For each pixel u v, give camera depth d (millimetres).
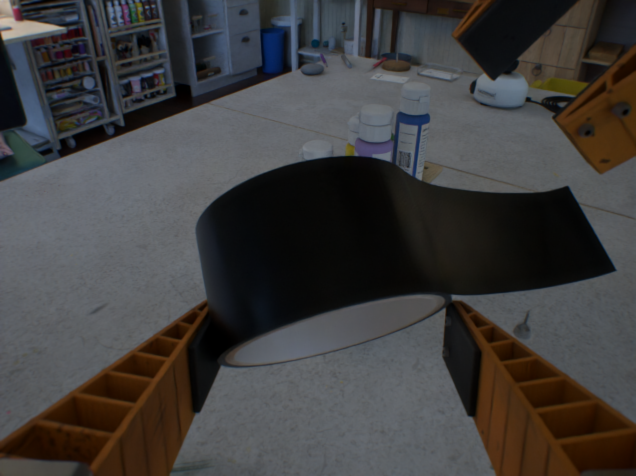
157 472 100
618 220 592
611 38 3074
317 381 382
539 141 800
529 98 930
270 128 830
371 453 331
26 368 387
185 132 811
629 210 613
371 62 1214
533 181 677
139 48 3082
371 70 1151
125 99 2997
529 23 137
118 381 104
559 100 970
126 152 742
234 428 346
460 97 988
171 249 529
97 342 413
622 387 379
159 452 101
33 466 69
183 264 507
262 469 320
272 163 714
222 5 3535
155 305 453
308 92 1000
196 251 527
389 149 408
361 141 409
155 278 487
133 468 88
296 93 994
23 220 575
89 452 84
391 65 1147
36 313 441
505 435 102
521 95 918
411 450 333
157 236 550
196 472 317
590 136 100
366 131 399
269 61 4127
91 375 383
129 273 493
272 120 866
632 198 640
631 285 486
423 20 3751
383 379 385
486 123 865
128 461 86
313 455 329
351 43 3883
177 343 121
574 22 2725
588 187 665
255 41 3922
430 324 437
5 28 2034
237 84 3916
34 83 2501
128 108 3038
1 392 367
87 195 628
